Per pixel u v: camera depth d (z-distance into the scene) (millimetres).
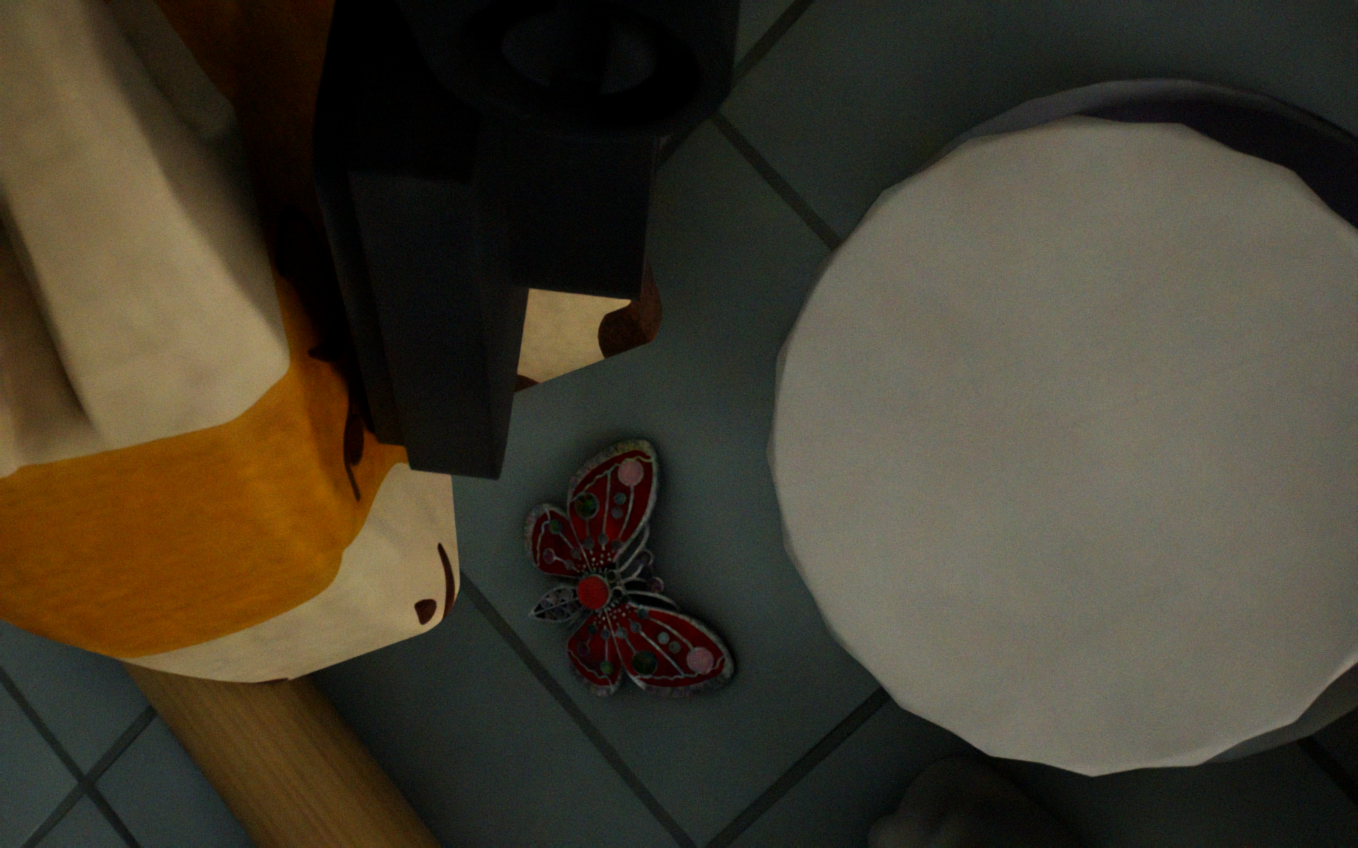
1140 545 238
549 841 412
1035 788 373
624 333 212
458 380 103
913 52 371
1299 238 228
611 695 404
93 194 98
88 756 454
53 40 96
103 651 119
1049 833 357
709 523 393
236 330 103
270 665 128
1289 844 356
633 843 405
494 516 411
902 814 348
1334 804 353
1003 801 363
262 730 404
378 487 119
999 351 242
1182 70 353
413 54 84
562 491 404
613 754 405
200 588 115
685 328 392
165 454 107
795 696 389
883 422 248
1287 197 229
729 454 390
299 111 122
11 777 463
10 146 97
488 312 98
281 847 403
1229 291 232
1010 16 363
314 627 123
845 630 252
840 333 250
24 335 109
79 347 102
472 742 417
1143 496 237
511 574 410
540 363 214
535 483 407
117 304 101
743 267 386
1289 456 231
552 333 210
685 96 80
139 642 119
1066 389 240
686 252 390
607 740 405
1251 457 232
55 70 96
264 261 108
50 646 456
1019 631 244
